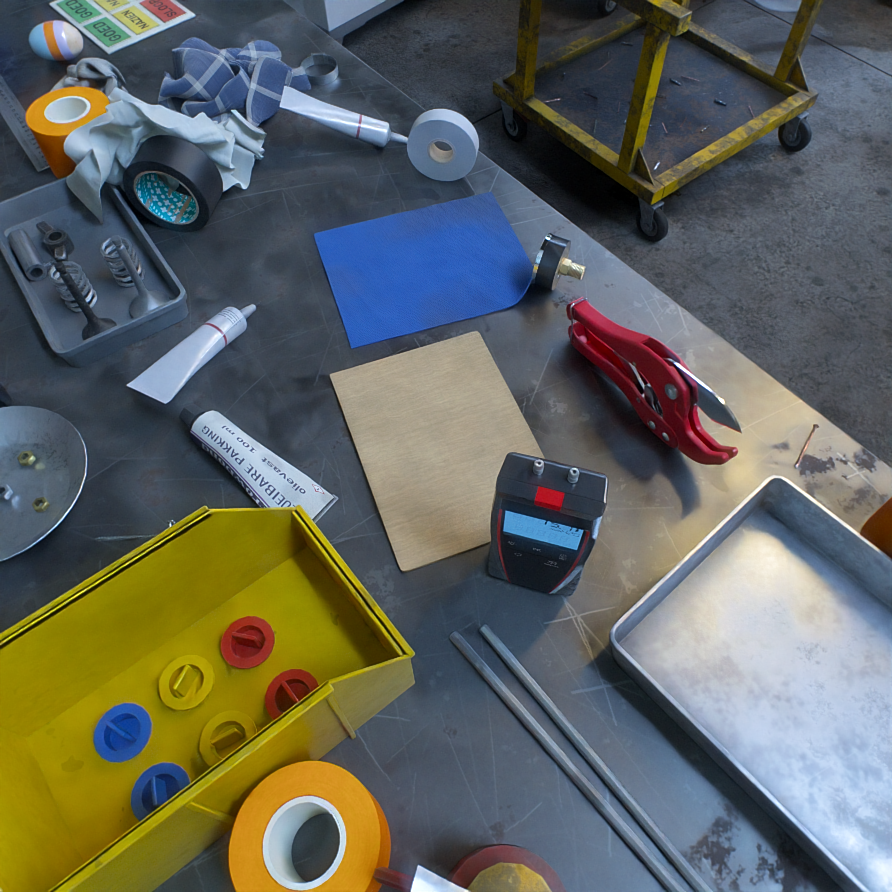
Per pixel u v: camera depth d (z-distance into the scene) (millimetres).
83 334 717
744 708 529
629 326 721
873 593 572
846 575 581
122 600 485
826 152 2186
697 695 534
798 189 2102
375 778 510
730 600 571
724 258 1963
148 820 385
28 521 607
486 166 851
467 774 510
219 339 684
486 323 726
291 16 1027
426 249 779
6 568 597
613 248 1989
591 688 539
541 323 725
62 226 805
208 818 447
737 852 483
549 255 708
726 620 563
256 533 535
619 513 614
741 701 531
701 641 555
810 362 1775
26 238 771
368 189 833
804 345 1803
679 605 570
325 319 732
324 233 795
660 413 649
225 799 443
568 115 2075
